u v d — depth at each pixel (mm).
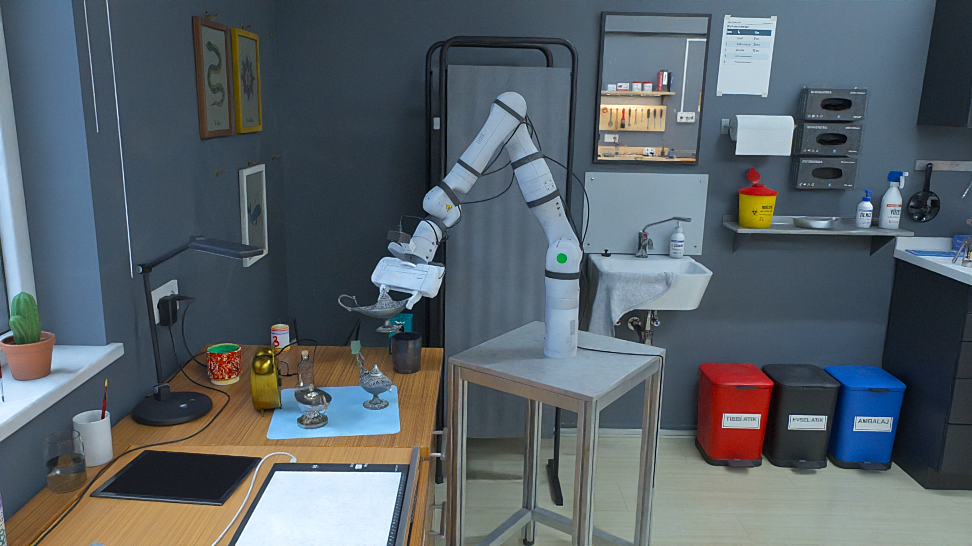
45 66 1525
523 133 2039
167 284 1957
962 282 2807
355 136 3089
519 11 2991
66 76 1530
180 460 1490
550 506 2800
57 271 1618
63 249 1608
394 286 1904
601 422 3393
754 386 3055
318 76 3033
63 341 1653
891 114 3109
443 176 2675
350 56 3018
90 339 1654
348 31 2996
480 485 2939
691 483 3000
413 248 1904
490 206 2698
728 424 3100
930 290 2997
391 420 1705
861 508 2856
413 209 3160
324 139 3089
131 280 1770
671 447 3308
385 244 3192
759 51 3042
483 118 2632
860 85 3081
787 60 3053
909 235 3030
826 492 2964
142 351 1837
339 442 1596
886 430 3117
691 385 3360
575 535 1905
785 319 3299
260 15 2770
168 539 1240
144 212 1832
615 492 2913
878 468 3091
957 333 2830
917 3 3014
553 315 2048
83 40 1543
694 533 2653
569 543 2571
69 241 1605
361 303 3248
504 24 3001
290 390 1866
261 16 2782
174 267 2018
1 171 1519
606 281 2863
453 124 2633
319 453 1545
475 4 2982
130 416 1703
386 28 2996
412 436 1631
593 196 3162
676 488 2957
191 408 1703
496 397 2867
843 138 3091
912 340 3111
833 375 3189
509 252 2737
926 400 3012
